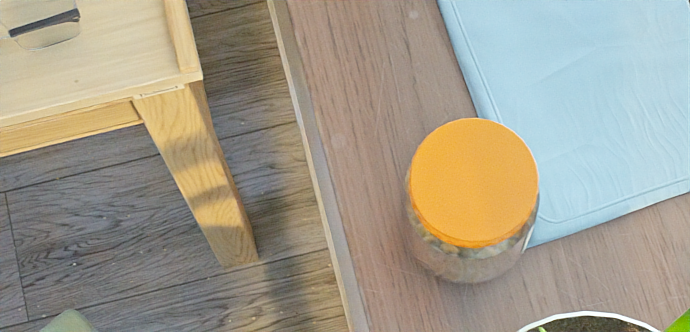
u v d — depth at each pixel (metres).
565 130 1.002
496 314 0.970
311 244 1.807
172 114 1.190
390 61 1.024
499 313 0.970
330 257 1.802
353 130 1.010
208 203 1.483
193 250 1.809
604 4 1.028
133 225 1.821
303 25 1.033
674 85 1.009
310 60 1.025
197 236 1.814
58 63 1.073
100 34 1.078
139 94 1.124
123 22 1.081
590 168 0.994
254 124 1.854
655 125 1.001
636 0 1.028
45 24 1.040
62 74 1.070
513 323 0.968
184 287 1.796
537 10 1.028
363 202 0.995
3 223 1.826
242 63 1.879
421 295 0.975
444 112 1.012
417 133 1.008
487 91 1.010
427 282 0.978
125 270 1.804
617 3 1.028
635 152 0.996
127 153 1.848
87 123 1.180
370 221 0.991
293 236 1.811
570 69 1.015
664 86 1.009
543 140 1.000
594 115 1.005
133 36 1.077
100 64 1.072
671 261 0.977
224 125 1.855
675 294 0.971
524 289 0.974
